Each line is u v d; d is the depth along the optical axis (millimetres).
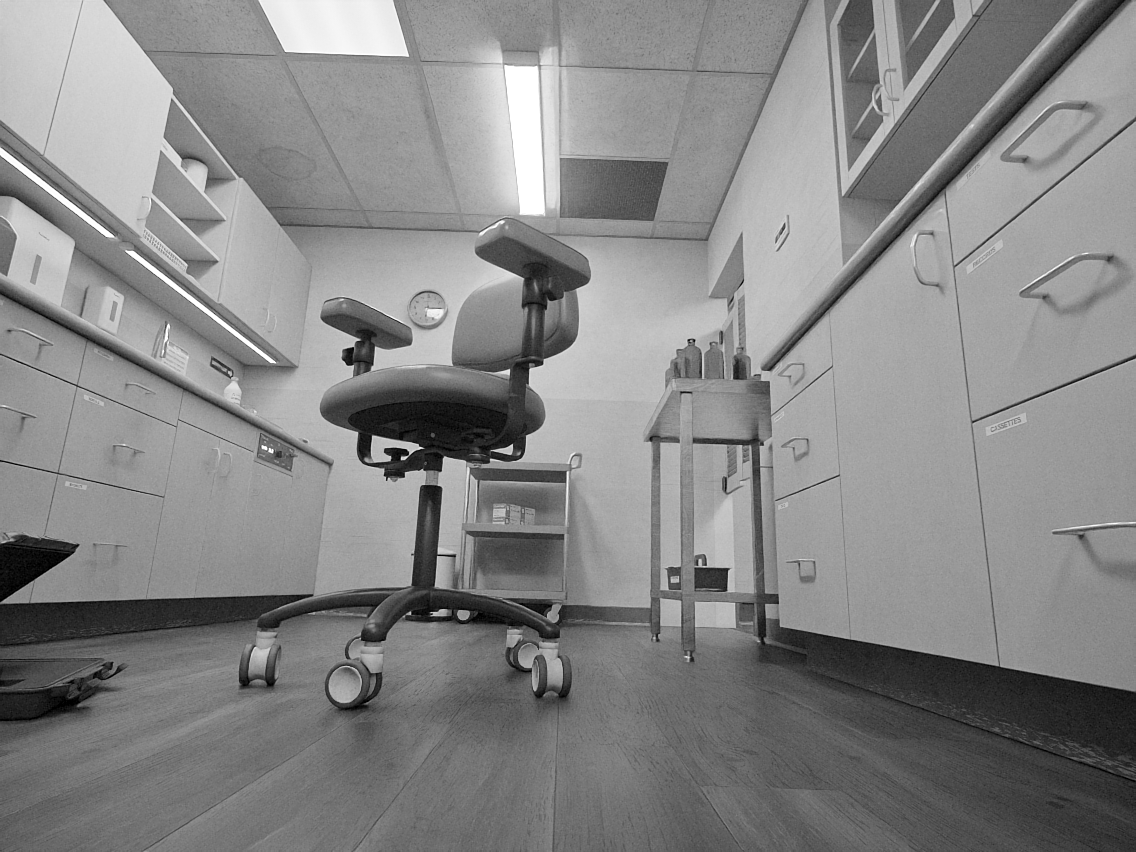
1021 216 889
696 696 1281
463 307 1799
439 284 4191
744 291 3528
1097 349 753
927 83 1650
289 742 820
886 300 1263
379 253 4236
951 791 704
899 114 1770
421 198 3926
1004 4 1423
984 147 975
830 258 2225
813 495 1601
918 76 1678
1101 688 820
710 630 3448
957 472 1015
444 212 4066
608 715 1061
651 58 2835
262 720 940
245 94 3126
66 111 2140
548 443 3956
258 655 1240
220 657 1642
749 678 1575
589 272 1384
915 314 1155
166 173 2852
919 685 1234
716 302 4186
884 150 1901
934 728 1043
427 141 3417
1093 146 769
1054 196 829
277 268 3706
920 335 1136
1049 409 825
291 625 2813
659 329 4138
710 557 3809
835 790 694
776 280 2806
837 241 2170
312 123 3311
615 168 3588
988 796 691
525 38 2752
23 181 2193
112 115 2352
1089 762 834
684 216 4024
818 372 1596
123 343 2036
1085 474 765
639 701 1203
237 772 688
